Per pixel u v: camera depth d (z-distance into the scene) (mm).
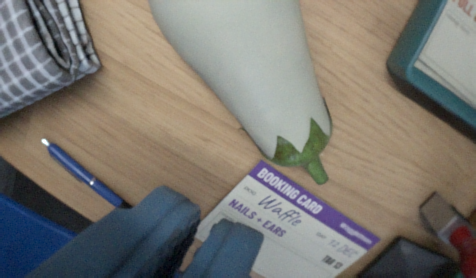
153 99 224
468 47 169
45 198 1404
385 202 213
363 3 187
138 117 229
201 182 233
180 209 61
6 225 359
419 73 184
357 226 219
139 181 242
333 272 232
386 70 193
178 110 222
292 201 222
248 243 55
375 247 223
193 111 221
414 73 184
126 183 244
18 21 152
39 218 346
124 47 219
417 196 208
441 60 175
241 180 226
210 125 221
